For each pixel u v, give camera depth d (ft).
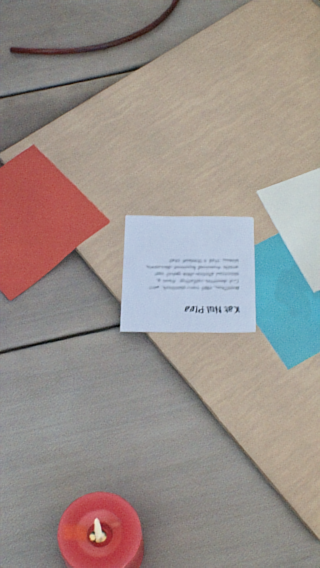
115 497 1.616
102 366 1.822
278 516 1.691
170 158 2.000
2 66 2.136
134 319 1.845
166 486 1.719
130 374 1.813
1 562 1.670
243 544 1.672
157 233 1.925
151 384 1.803
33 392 1.803
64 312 1.872
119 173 1.988
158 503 1.706
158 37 2.159
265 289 1.861
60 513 1.704
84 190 1.972
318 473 1.707
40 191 1.974
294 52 2.110
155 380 1.806
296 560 1.657
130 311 1.853
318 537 1.659
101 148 2.017
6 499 1.717
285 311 1.836
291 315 1.831
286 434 1.739
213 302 1.855
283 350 1.805
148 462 1.739
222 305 1.851
